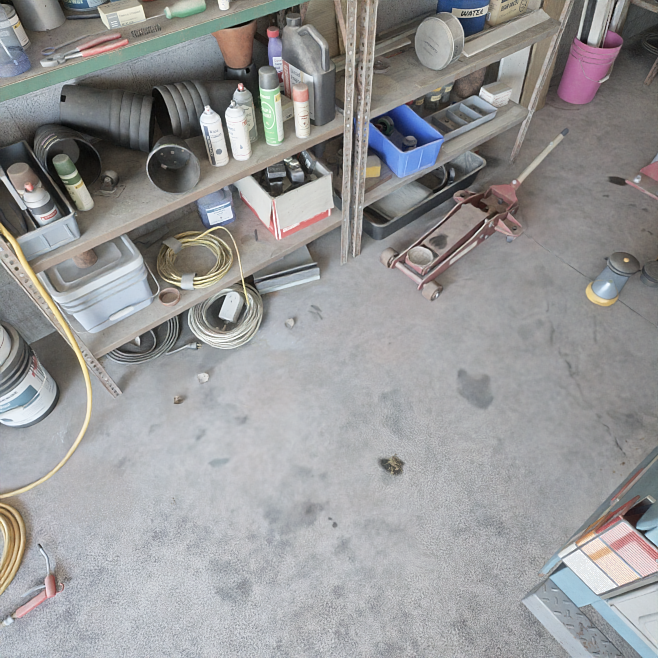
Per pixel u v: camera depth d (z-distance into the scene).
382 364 2.044
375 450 1.827
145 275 1.731
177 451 1.826
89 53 1.098
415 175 2.258
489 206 2.448
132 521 1.681
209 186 1.553
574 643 1.114
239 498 1.726
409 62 1.997
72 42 1.137
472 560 1.608
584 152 2.887
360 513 1.695
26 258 1.343
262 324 2.164
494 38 2.070
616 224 2.531
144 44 1.154
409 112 2.312
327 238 2.475
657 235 2.484
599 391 1.969
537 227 2.519
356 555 1.618
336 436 1.859
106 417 1.906
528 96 2.968
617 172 2.778
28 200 1.265
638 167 2.804
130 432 1.870
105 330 1.782
